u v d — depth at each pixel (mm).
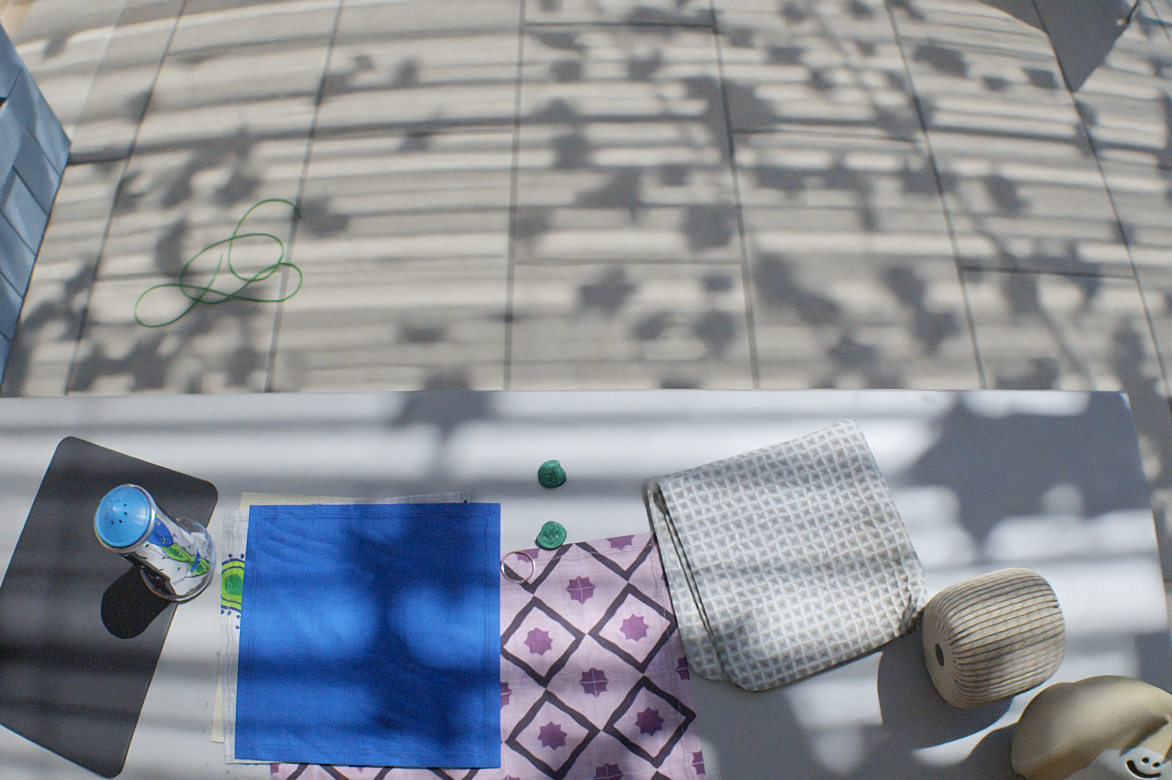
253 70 1901
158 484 604
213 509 598
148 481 605
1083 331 1624
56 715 540
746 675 546
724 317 1638
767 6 1955
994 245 1699
